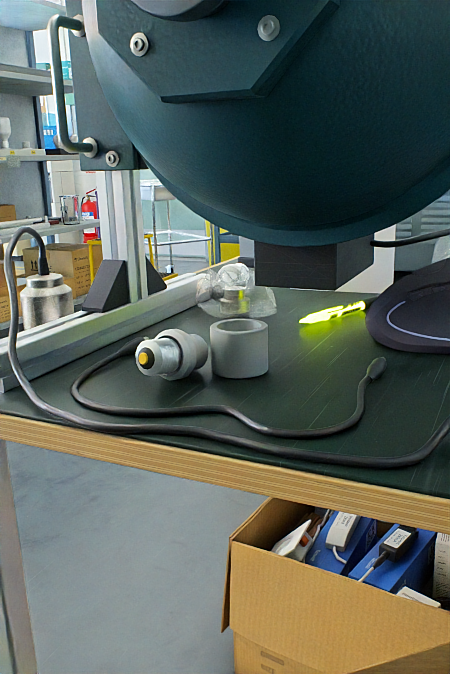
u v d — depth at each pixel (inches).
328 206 16.48
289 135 14.14
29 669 24.19
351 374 18.89
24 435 16.73
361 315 25.74
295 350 21.41
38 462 78.92
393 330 20.96
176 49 13.32
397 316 20.90
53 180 231.75
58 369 20.28
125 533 63.21
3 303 128.45
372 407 16.39
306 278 20.30
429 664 31.55
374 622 37.48
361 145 14.42
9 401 17.67
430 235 23.41
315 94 13.40
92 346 21.93
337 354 20.83
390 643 37.01
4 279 138.75
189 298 27.95
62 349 20.98
